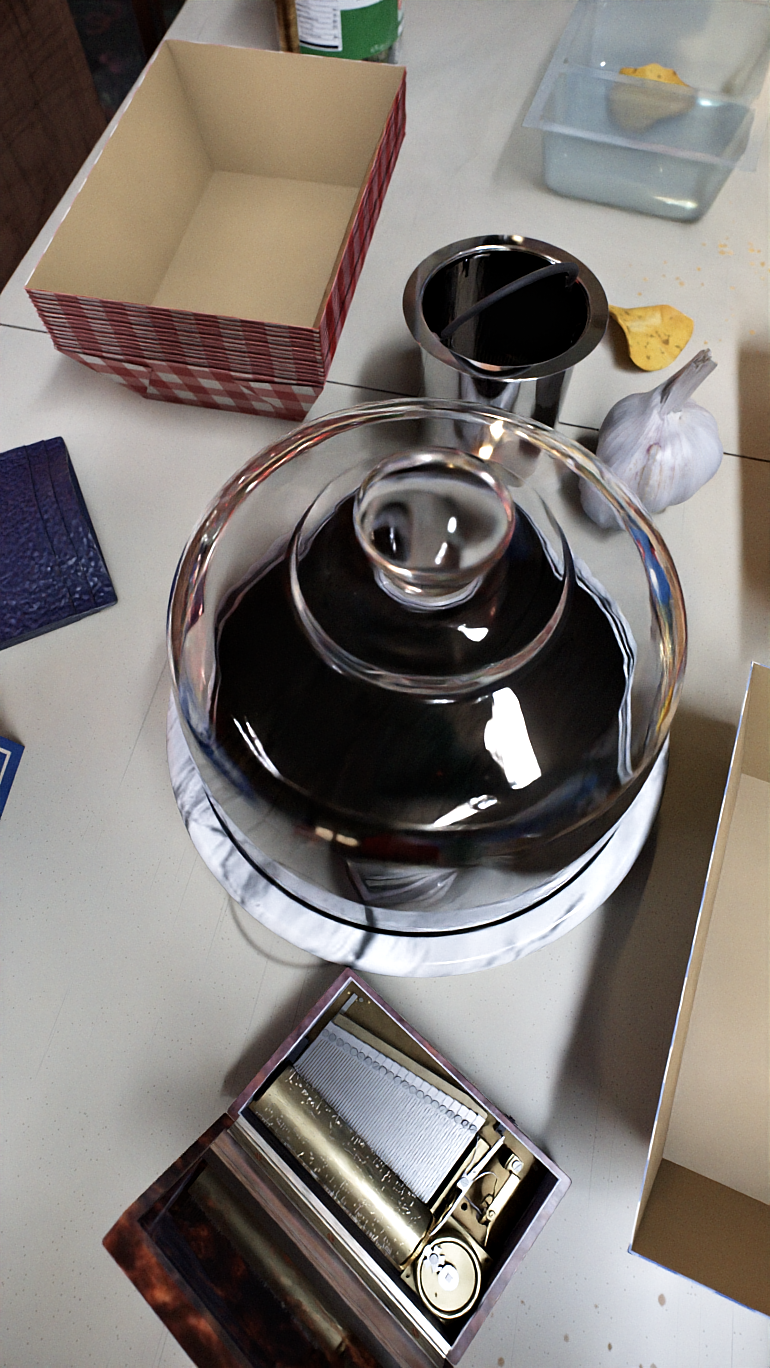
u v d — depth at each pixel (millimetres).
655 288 398
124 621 315
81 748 292
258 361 302
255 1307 178
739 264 405
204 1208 193
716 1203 221
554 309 322
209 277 360
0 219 555
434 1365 196
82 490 344
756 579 323
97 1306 220
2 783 281
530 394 297
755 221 420
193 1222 187
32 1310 220
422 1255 211
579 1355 216
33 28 549
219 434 357
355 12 431
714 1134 238
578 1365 215
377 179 334
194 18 507
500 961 248
